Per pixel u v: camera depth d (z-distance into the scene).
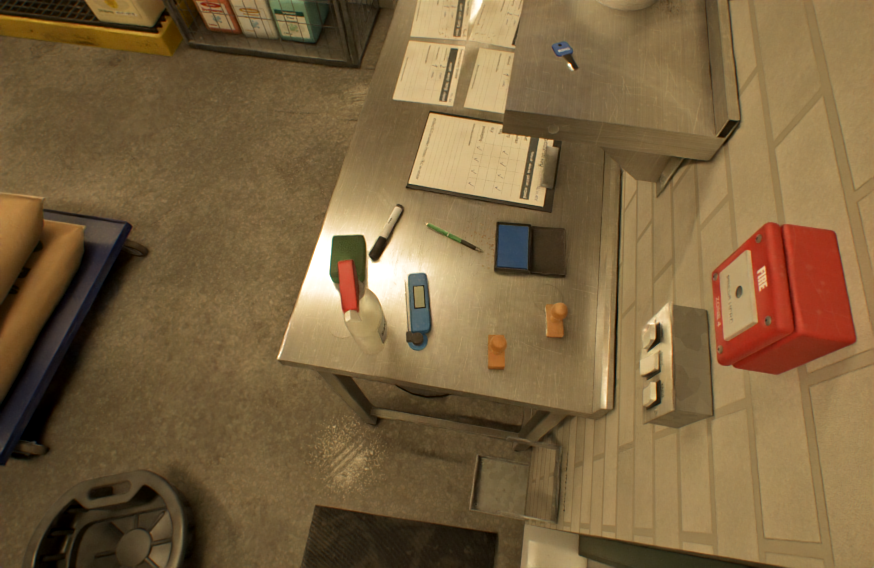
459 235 1.028
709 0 0.638
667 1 0.653
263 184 2.185
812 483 0.341
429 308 0.940
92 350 1.854
